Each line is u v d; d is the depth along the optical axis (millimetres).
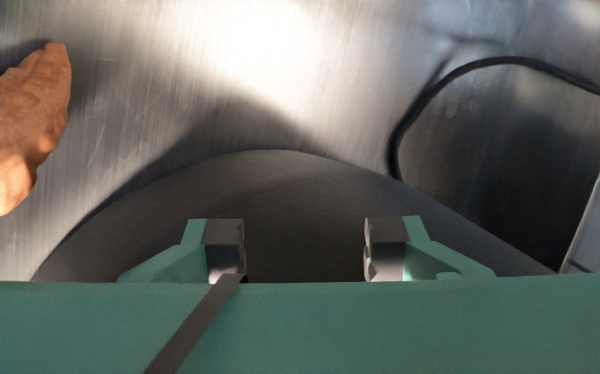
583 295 107
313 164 297
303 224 238
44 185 263
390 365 93
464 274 131
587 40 400
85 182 276
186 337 90
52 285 115
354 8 331
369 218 161
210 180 277
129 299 110
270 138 336
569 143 421
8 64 229
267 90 320
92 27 246
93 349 96
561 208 431
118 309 107
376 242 148
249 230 237
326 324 103
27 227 266
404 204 269
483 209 486
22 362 92
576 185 420
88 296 110
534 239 451
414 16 364
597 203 437
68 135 261
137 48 263
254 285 115
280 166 289
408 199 278
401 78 381
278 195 257
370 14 341
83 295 110
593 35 396
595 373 87
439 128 429
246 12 290
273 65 315
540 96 436
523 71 445
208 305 103
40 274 268
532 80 440
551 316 102
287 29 310
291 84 328
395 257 150
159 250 236
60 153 262
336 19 327
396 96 386
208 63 290
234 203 252
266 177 273
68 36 241
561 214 431
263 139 333
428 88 402
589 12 396
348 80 353
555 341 96
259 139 331
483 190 484
